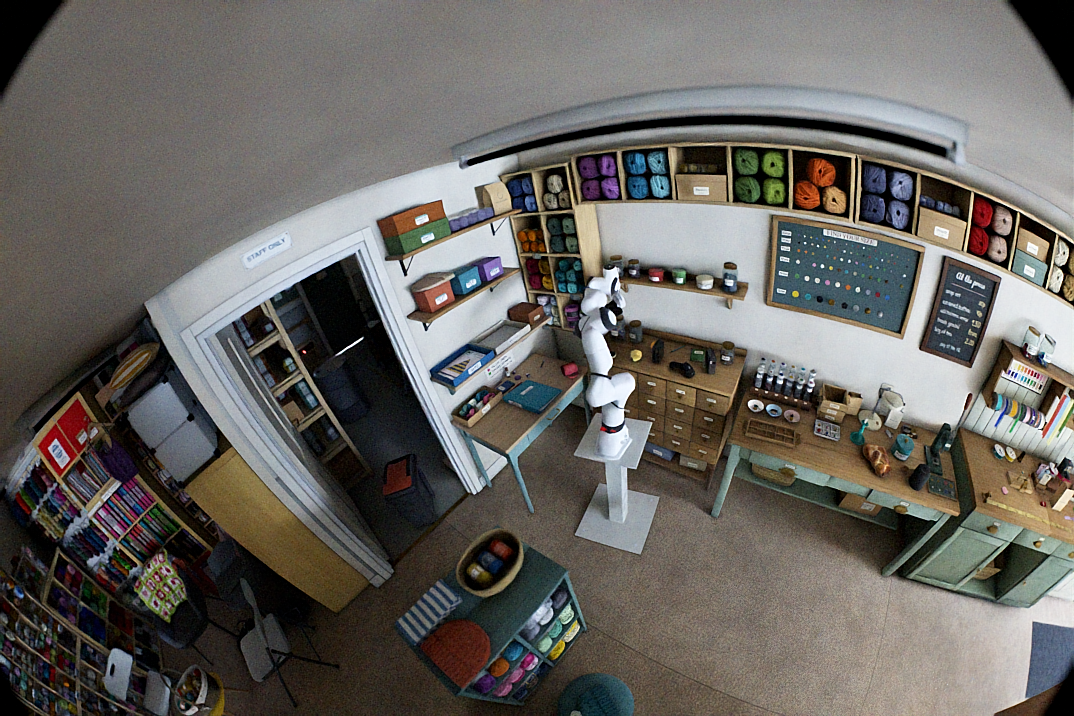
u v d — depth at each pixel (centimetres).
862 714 64.8
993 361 68.3
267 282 121.3
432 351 206.9
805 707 87.6
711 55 29.9
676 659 139.3
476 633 95.0
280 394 246.1
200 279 96.5
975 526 63.7
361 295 592.4
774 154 104.0
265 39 9.4
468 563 118.7
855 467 121.9
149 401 89.4
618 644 155.5
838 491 169.5
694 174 134.2
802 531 174.1
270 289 124.3
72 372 57.0
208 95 11.0
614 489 200.5
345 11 10.8
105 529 112.0
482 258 217.4
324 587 181.3
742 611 149.2
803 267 138.3
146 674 85.9
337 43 14.4
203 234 52.2
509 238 230.3
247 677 136.2
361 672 153.9
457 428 238.5
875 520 141.1
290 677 144.1
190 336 97.7
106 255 19.2
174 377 107.9
